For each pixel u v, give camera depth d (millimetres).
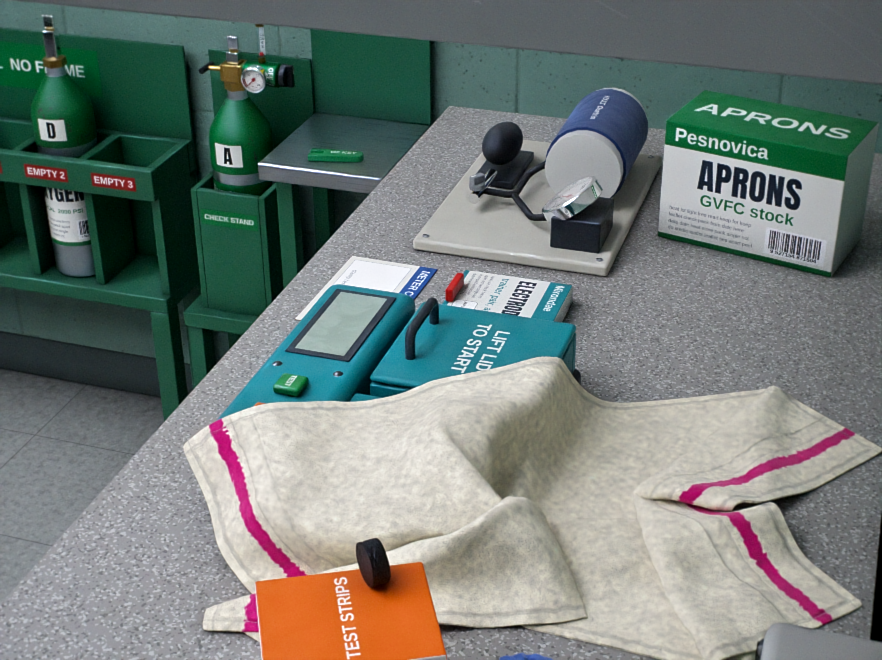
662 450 1204
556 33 311
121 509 1140
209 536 1109
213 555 1088
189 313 2564
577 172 1582
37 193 2643
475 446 1083
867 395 1281
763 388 1293
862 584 1051
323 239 2586
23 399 2979
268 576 1059
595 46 310
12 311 2998
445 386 1164
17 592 1051
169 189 2554
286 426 1097
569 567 1062
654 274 1493
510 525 1024
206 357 2621
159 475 1181
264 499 1059
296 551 1054
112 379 2994
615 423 1240
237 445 1093
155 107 2598
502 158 1647
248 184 2447
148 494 1158
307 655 837
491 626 1012
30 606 1038
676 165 1520
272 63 2366
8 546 2545
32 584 1059
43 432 2869
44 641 1005
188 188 2625
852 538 1099
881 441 1216
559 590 1022
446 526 1031
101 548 1097
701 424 1238
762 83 2243
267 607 875
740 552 1065
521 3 310
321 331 1238
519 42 315
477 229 1561
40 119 2528
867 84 2190
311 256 2683
